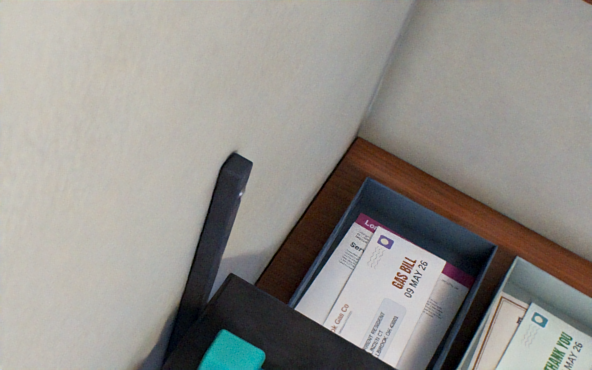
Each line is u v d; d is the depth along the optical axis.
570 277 1.512
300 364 0.970
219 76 0.688
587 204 1.480
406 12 1.391
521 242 1.537
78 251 0.605
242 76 0.746
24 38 0.398
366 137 1.611
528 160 1.484
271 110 0.905
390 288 1.435
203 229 0.897
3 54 0.389
